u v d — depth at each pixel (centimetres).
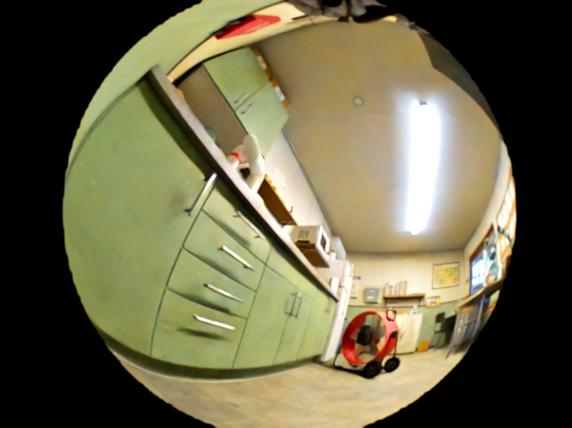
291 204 239.9
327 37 111.0
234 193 73.6
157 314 39.0
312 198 301.8
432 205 243.9
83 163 18.3
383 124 176.3
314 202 309.3
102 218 27.1
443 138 151.1
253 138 104.5
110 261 28.2
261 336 82.5
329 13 28.2
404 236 335.8
